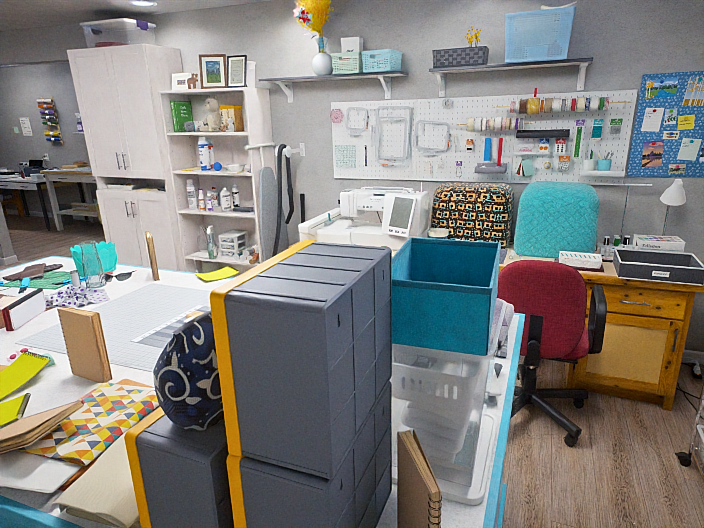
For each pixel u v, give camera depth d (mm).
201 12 3692
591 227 2677
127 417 1102
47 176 6973
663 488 2098
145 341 1578
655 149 2824
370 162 3504
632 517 1954
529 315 2186
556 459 2273
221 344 616
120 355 1494
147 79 3583
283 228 3880
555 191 2719
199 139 3722
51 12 3760
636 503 2021
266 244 3658
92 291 2023
